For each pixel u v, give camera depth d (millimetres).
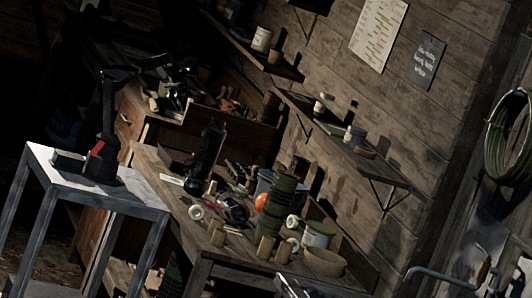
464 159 5479
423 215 5489
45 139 8815
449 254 5423
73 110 8839
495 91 5443
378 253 5727
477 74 5414
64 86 8815
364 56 6335
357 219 5974
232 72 7699
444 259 5446
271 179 6246
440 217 5512
